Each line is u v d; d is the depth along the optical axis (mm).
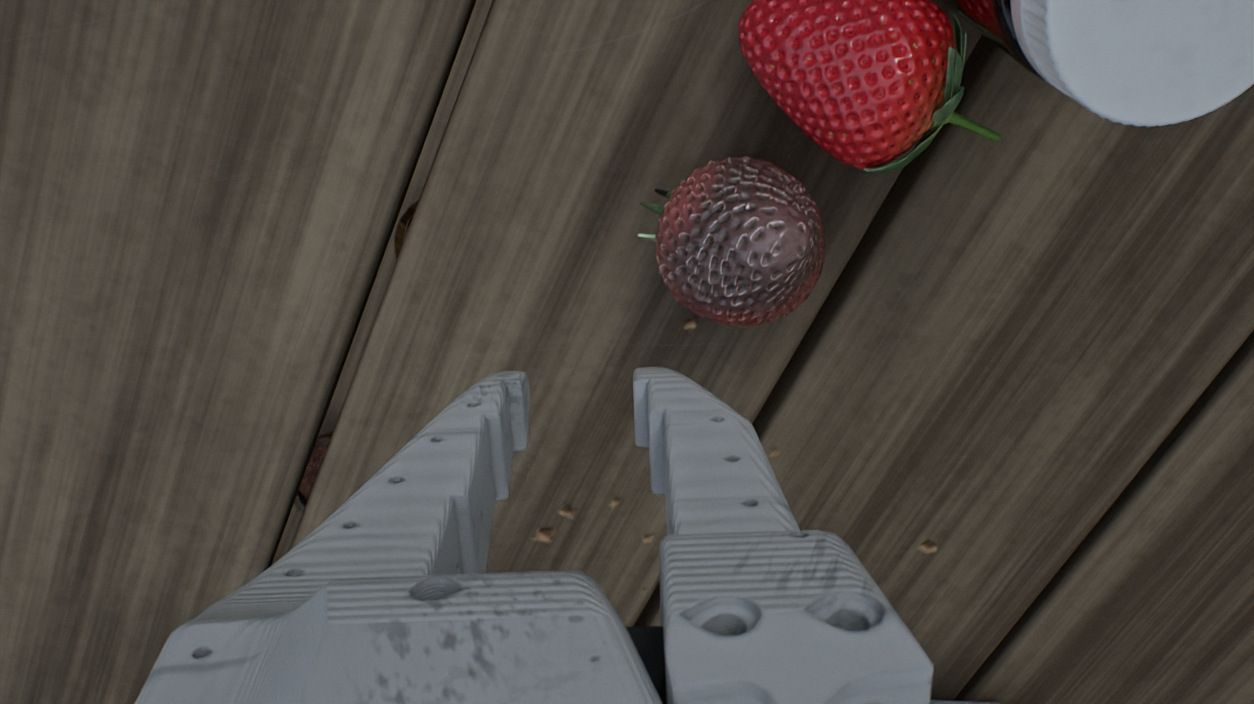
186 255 269
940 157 262
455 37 245
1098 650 345
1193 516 319
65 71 246
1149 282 280
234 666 92
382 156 258
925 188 266
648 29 245
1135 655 346
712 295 234
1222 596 335
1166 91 173
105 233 265
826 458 304
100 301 274
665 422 141
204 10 240
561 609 87
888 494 311
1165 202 269
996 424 300
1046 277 278
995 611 335
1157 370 293
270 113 252
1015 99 255
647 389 152
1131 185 267
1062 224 271
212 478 302
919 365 290
